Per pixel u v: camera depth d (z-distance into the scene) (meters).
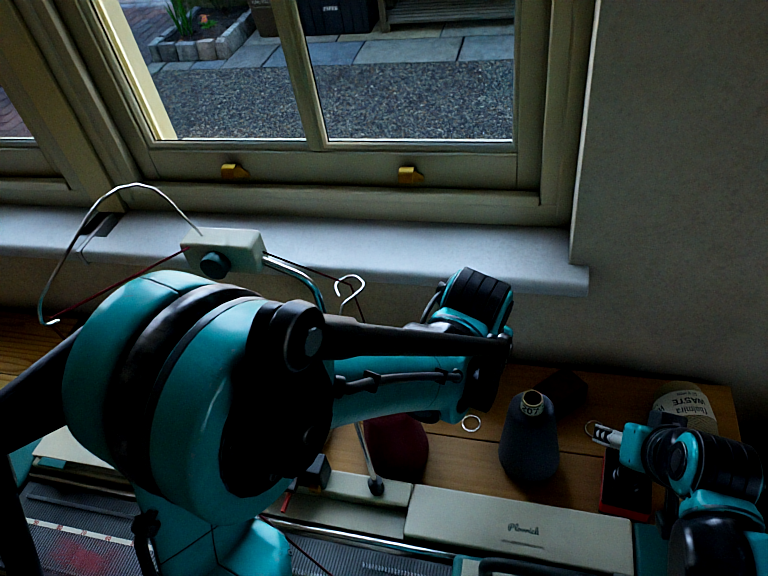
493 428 0.973
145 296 0.257
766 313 0.874
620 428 0.942
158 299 0.255
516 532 0.772
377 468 0.912
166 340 0.238
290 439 0.241
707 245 0.814
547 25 0.762
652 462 0.632
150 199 1.145
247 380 0.233
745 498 0.528
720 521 0.497
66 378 0.249
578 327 0.990
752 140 0.695
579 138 0.836
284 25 0.851
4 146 1.178
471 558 0.725
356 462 0.963
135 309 0.251
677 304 0.902
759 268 0.820
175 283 0.267
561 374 0.969
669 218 0.797
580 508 0.860
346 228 1.037
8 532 0.278
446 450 0.956
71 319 1.315
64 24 0.930
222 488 0.237
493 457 0.936
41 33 0.926
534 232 0.960
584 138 0.746
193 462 0.219
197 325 0.238
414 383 0.435
